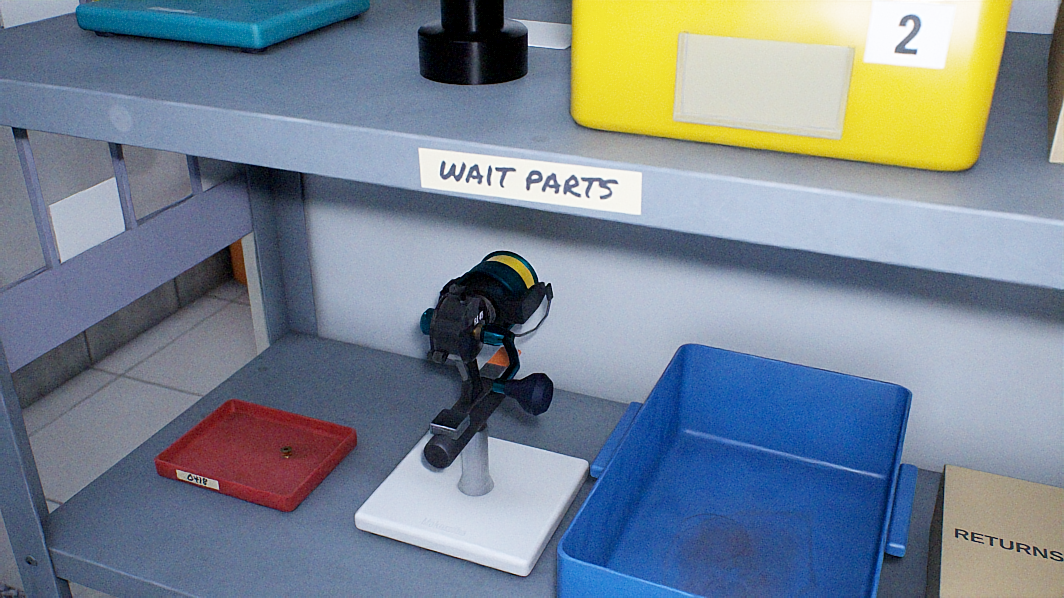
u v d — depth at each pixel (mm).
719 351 806
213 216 886
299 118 483
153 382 2253
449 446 682
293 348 986
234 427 858
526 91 527
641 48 438
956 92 397
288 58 589
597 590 587
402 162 469
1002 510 674
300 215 953
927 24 390
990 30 384
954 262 391
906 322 778
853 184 404
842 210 399
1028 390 764
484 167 453
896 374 800
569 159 436
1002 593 605
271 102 507
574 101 463
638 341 879
